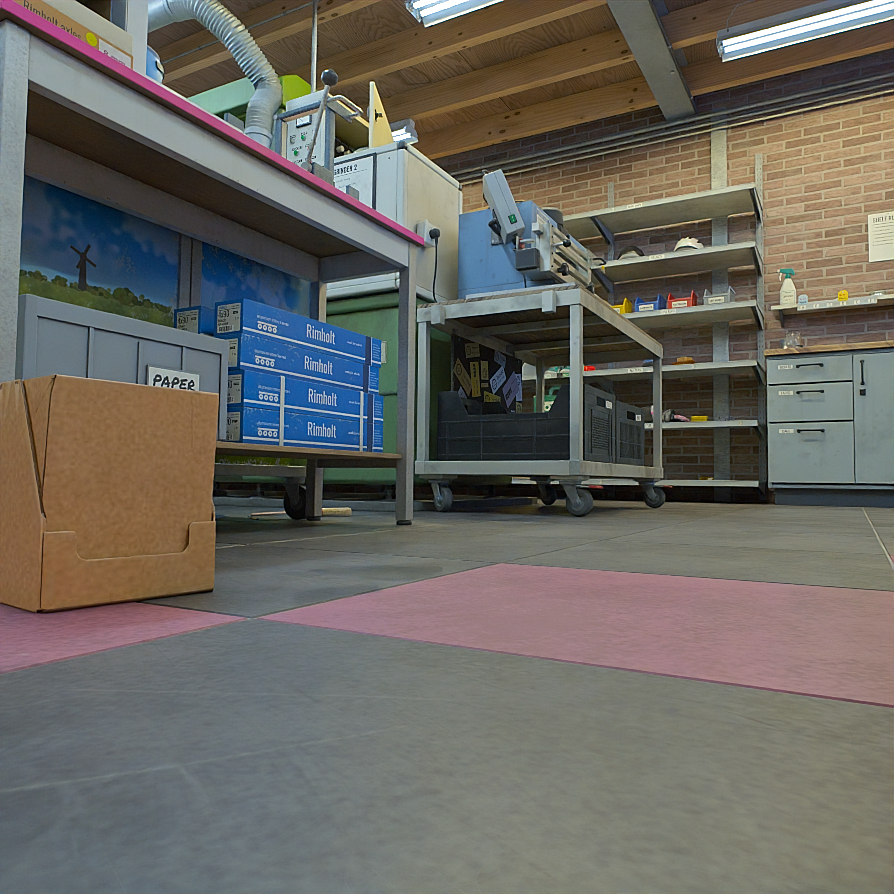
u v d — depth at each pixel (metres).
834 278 4.557
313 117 3.633
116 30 1.192
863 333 4.463
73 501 0.646
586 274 3.099
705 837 0.241
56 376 0.635
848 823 0.253
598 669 0.457
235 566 0.970
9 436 0.676
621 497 5.142
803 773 0.296
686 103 4.885
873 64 4.515
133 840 0.235
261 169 1.454
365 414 1.824
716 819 0.254
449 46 4.326
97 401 0.663
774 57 4.548
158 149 1.260
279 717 0.358
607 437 2.764
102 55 1.125
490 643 0.527
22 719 0.351
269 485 6.747
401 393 1.926
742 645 0.530
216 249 1.832
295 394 1.594
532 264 2.687
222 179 1.383
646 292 5.136
